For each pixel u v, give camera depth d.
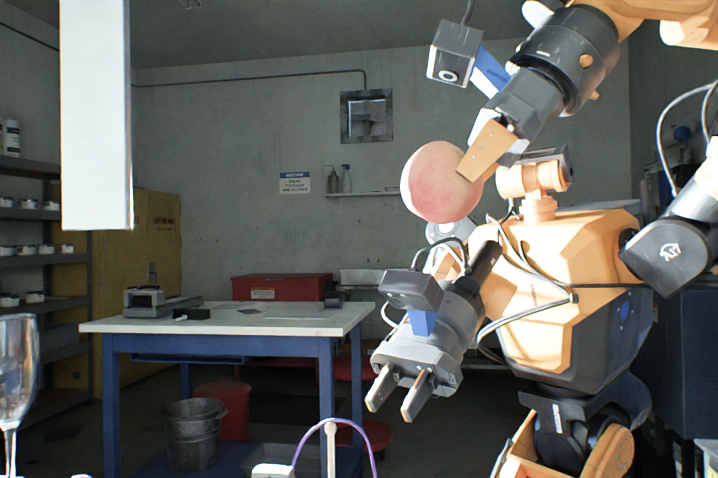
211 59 4.759
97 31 0.227
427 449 2.845
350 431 2.906
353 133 4.825
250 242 4.778
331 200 4.646
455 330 0.674
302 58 4.707
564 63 0.484
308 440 3.002
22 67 3.682
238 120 4.811
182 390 2.576
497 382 4.115
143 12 3.757
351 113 4.830
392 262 4.543
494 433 3.058
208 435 2.204
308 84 4.695
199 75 4.885
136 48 4.456
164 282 4.588
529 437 0.993
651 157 3.760
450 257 0.761
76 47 0.229
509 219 0.993
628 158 4.209
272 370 4.615
